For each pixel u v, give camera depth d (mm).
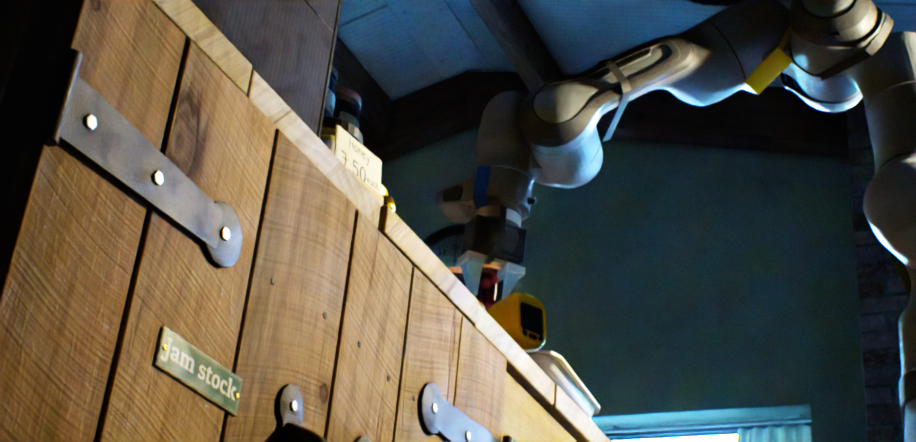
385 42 6581
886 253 5157
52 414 653
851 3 1702
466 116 6706
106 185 714
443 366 1085
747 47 1789
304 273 896
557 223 6294
